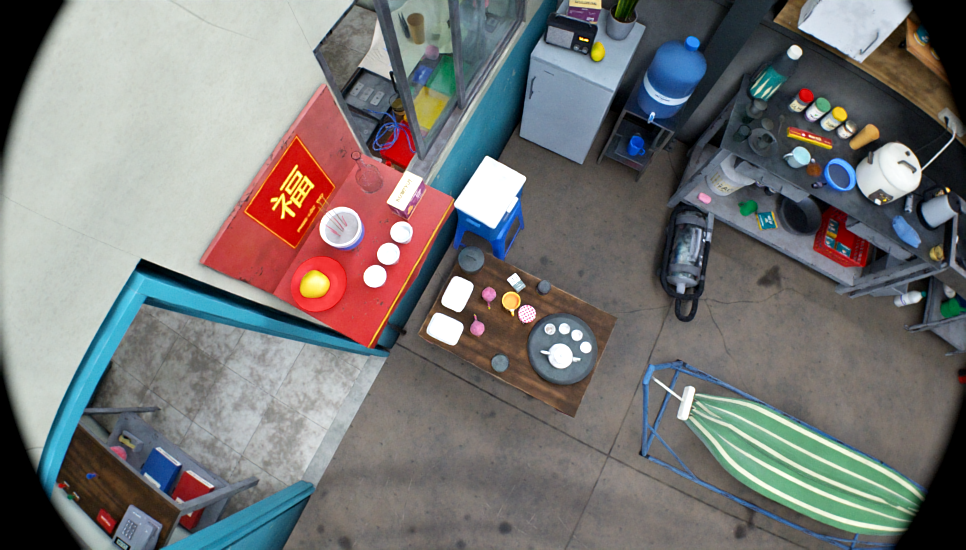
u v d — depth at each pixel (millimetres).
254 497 2403
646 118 2357
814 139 2126
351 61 3199
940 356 2618
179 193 687
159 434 2230
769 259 2805
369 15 3320
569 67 2197
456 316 2248
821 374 2602
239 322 1055
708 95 2533
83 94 460
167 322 2672
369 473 2455
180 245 740
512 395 2575
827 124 2126
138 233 641
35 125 413
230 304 974
